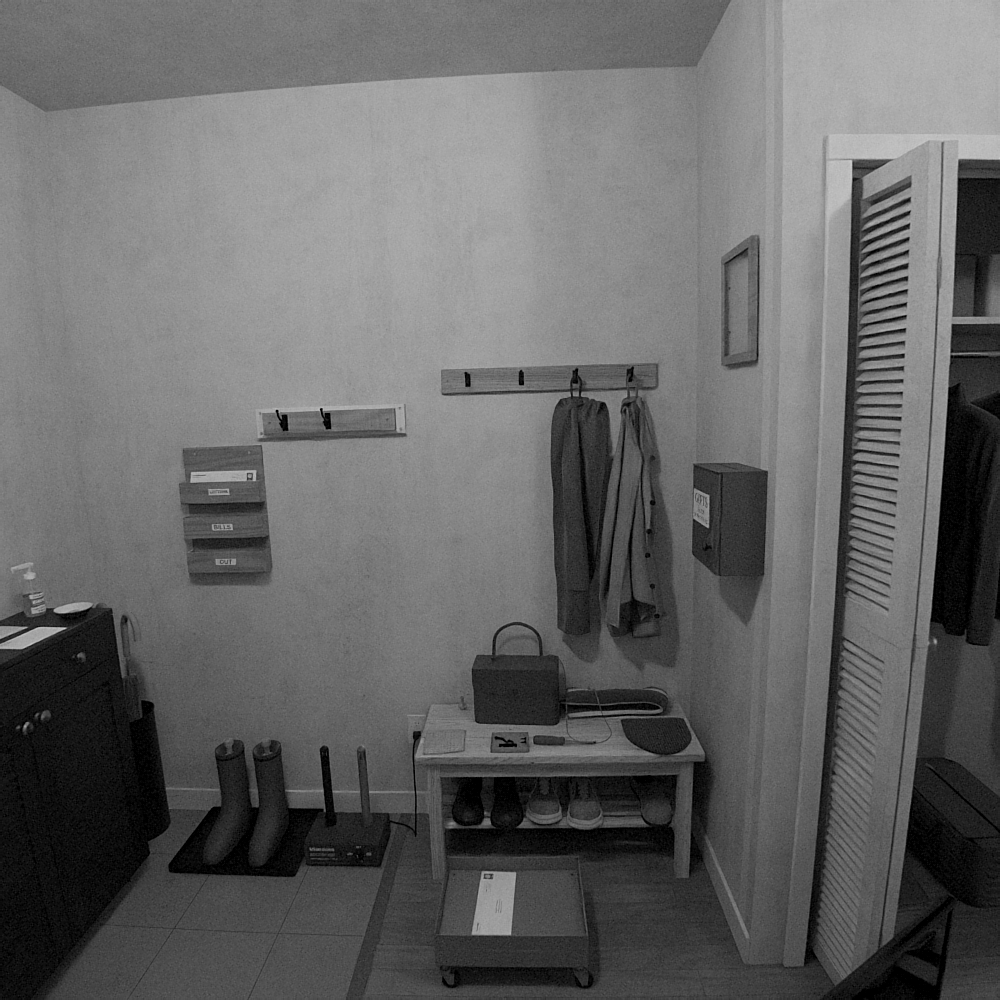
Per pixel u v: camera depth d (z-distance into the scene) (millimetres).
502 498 2208
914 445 1252
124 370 2191
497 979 1667
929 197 1173
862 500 1447
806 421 1443
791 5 1305
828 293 1384
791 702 1551
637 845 2182
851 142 1332
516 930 1663
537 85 1993
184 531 2212
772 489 1490
